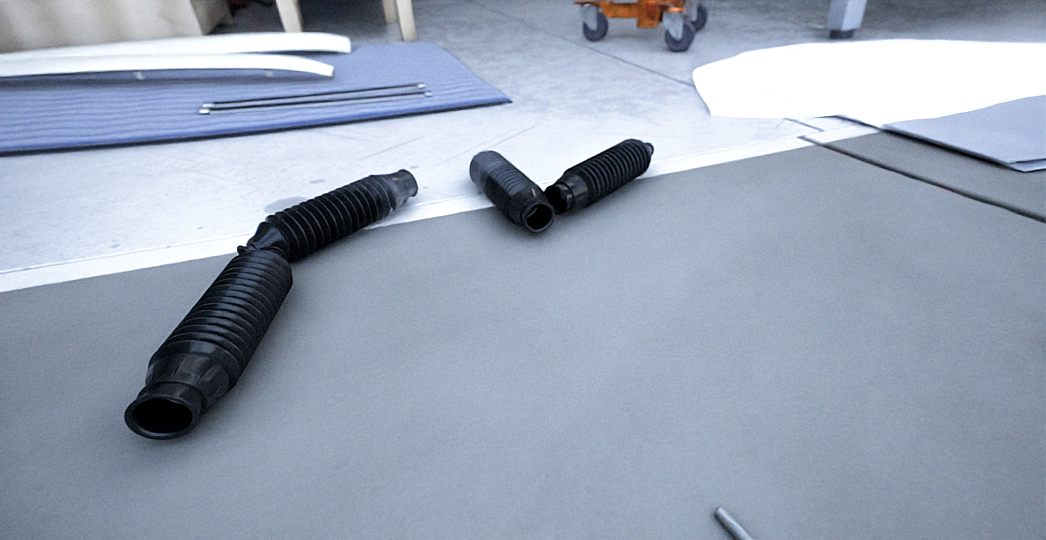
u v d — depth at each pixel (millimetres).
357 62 1337
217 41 1295
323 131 914
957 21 1445
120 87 1128
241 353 387
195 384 354
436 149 824
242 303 414
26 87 1111
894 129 786
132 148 851
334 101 1005
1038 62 1015
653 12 1427
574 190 593
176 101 1039
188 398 348
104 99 1048
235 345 384
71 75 1207
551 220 566
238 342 391
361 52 1457
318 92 1091
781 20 1687
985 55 1088
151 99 1052
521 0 2546
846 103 895
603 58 1362
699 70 1176
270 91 1100
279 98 1024
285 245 522
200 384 356
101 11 1359
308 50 1479
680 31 1353
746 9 1933
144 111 980
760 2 2057
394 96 1030
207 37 1301
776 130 833
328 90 1101
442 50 1463
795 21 1653
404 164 773
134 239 600
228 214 646
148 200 686
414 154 807
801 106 904
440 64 1312
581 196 599
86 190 716
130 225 629
